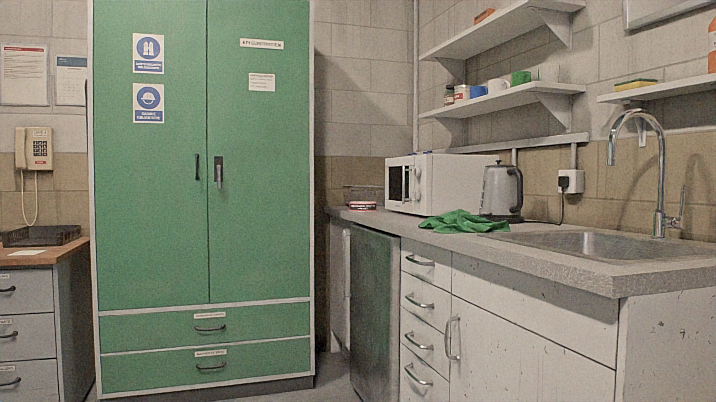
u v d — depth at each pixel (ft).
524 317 3.635
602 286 2.735
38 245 6.768
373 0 9.467
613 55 4.986
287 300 7.528
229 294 7.244
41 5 7.663
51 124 7.803
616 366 2.802
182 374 7.076
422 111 9.511
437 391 5.038
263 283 7.398
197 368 7.141
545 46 6.016
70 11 7.807
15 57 7.568
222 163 7.114
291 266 7.524
